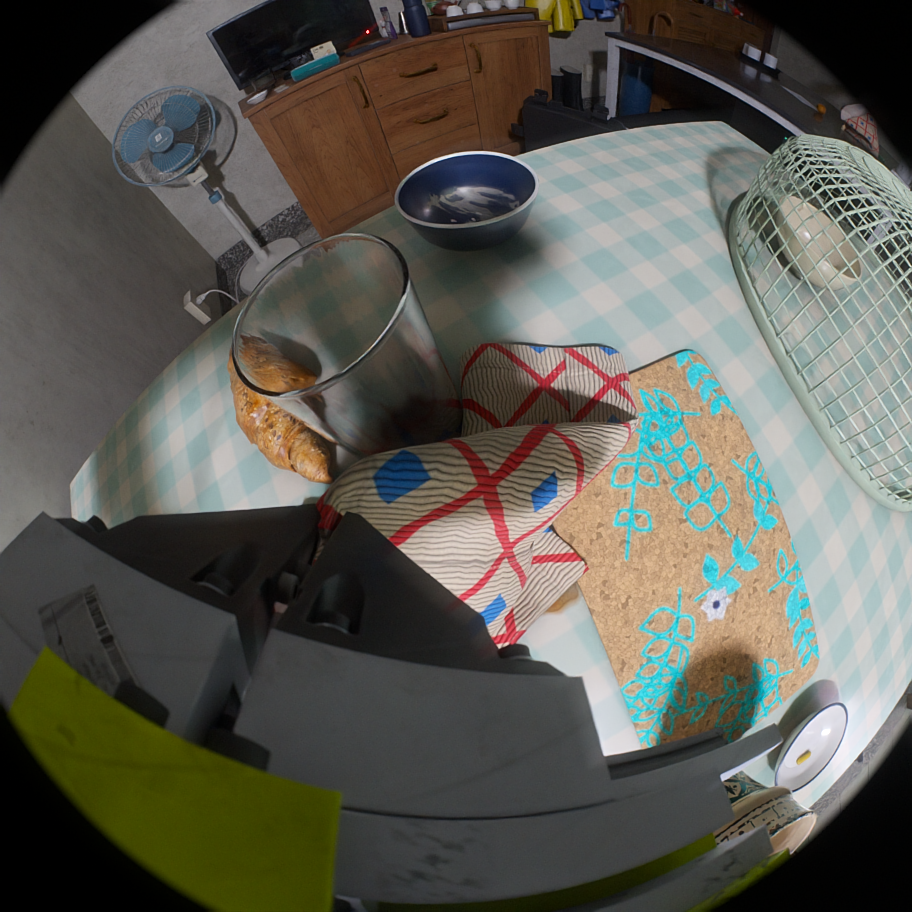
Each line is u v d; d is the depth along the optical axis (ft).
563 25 2.653
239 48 1.709
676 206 0.914
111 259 1.911
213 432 0.924
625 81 3.777
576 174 1.008
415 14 1.905
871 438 0.599
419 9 1.843
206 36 1.402
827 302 0.735
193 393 0.986
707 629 0.584
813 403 0.637
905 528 0.487
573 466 0.529
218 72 2.022
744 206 0.765
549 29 2.913
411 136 3.474
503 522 0.494
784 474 0.648
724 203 0.900
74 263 1.395
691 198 0.920
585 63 3.875
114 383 1.718
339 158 3.341
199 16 1.040
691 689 0.550
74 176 1.248
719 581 0.608
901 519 0.501
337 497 0.310
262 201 4.252
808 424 0.663
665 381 0.747
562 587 0.663
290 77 2.353
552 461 0.501
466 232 0.765
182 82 1.822
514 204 0.907
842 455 0.591
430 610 0.192
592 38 3.297
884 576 0.479
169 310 2.785
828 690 0.442
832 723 0.374
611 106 3.496
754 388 0.718
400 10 2.276
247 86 2.274
